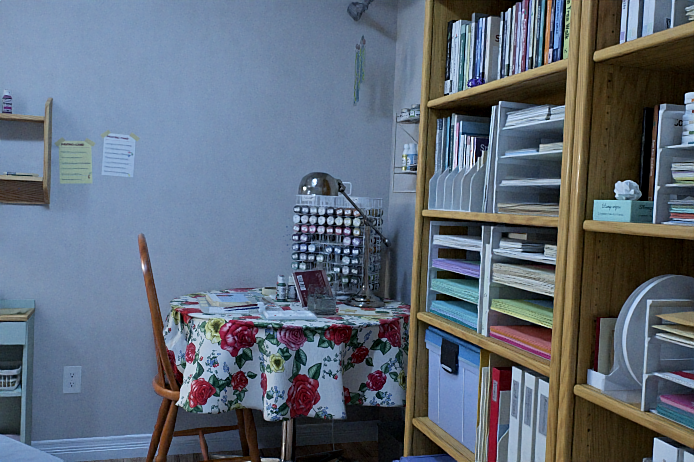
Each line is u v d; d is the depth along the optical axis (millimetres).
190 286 2993
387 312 2491
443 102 1961
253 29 3015
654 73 1372
